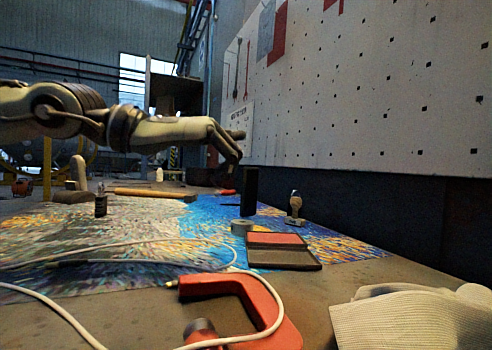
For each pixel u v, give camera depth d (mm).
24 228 459
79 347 184
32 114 258
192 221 598
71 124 274
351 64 574
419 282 333
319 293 288
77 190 733
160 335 202
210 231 521
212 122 312
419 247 431
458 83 370
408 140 440
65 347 183
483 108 341
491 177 331
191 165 2816
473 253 364
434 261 408
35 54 12792
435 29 404
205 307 246
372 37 520
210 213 707
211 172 1506
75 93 271
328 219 661
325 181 678
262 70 1041
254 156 1088
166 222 572
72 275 292
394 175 486
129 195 918
